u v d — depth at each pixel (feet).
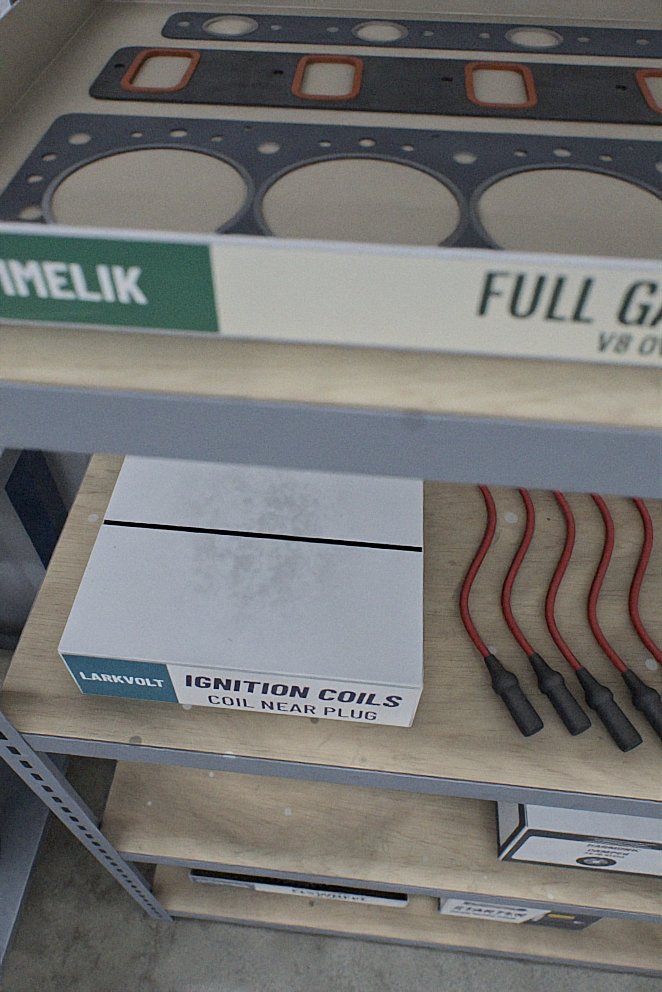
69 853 4.755
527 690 2.173
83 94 1.524
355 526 2.206
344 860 3.155
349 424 0.971
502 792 2.038
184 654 1.936
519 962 4.369
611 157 1.343
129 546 2.160
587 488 1.018
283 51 1.673
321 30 1.744
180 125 1.421
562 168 1.315
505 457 0.988
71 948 4.418
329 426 0.978
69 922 4.506
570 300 0.923
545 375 0.984
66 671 2.214
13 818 4.281
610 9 1.790
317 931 4.250
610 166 1.315
